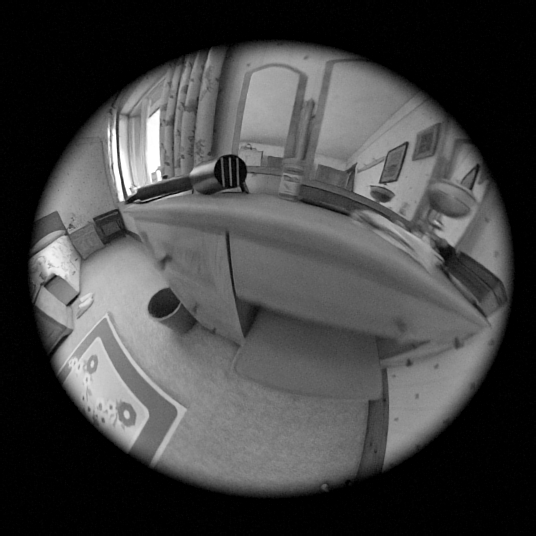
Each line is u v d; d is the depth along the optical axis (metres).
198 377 0.367
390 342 0.223
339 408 0.281
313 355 0.225
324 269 0.091
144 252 1.065
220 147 0.325
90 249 0.652
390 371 0.306
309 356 0.222
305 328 0.283
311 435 0.174
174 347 0.450
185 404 0.230
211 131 0.232
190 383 0.328
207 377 0.382
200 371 0.396
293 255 0.093
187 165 0.290
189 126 0.171
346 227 0.086
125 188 0.624
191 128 0.183
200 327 0.599
